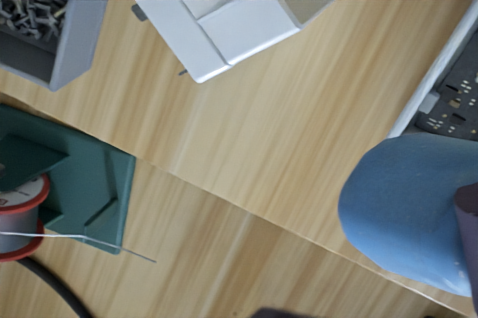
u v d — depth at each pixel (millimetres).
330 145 356
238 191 382
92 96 387
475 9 293
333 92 345
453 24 316
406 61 329
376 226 123
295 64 345
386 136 327
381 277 514
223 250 546
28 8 362
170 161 388
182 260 562
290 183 371
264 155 369
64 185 559
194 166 384
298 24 286
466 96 319
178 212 545
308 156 362
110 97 383
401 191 120
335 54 337
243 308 562
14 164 529
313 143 358
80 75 374
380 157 126
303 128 357
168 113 377
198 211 539
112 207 545
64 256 597
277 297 548
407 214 118
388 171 123
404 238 119
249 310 561
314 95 348
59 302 619
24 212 517
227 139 372
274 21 288
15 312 640
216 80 361
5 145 544
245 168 376
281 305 550
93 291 602
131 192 551
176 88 369
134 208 556
